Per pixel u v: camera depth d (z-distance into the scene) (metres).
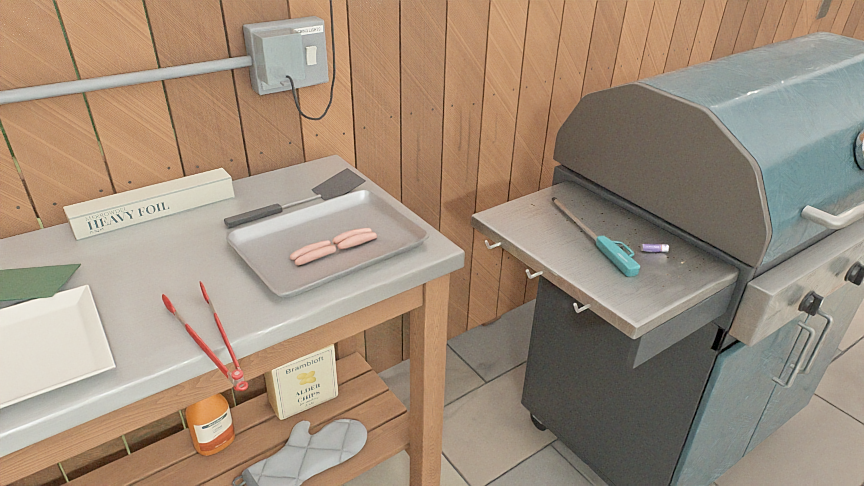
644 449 1.531
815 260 1.221
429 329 1.273
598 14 1.909
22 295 1.018
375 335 1.996
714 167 1.137
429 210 1.874
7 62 1.094
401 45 1.543
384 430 1.573
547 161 2.098
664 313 1.046
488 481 1.804
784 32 2.622
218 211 1.296
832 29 2.913
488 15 1.667
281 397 1.546
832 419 2.036
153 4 1.181
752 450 1.922
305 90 1.446
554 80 1.931
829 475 1.856
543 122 1.992
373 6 1.449
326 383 1.608
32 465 0.895
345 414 1.614
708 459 1.542
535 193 1.386
